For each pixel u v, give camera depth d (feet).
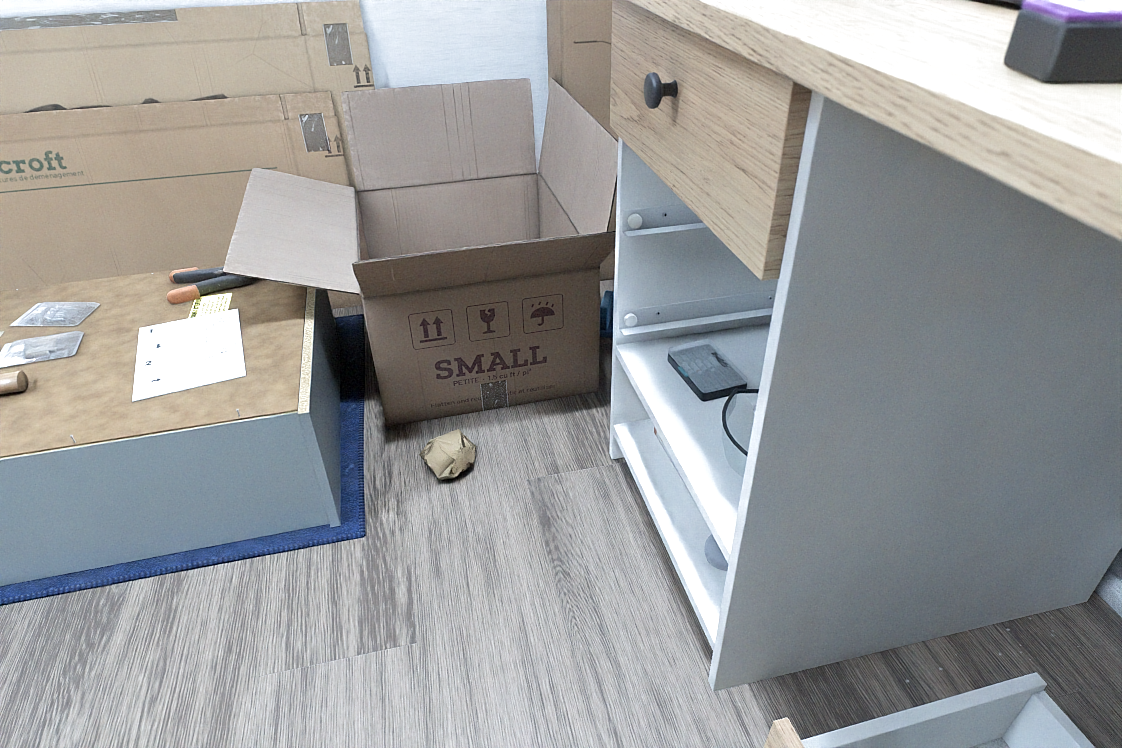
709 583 2.999
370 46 4.893
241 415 3.172
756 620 2.653
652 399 3.197
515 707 2.830
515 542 3.519
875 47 1.291
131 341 3.684
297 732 2.760
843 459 2.254
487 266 3.575
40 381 3.405
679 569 3.070
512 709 2.823
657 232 3.171
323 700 2.865
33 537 3.218
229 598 3.272
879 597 2.764
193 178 4.858
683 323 3.515
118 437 3.061
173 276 4.153
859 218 1.757
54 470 3.059
